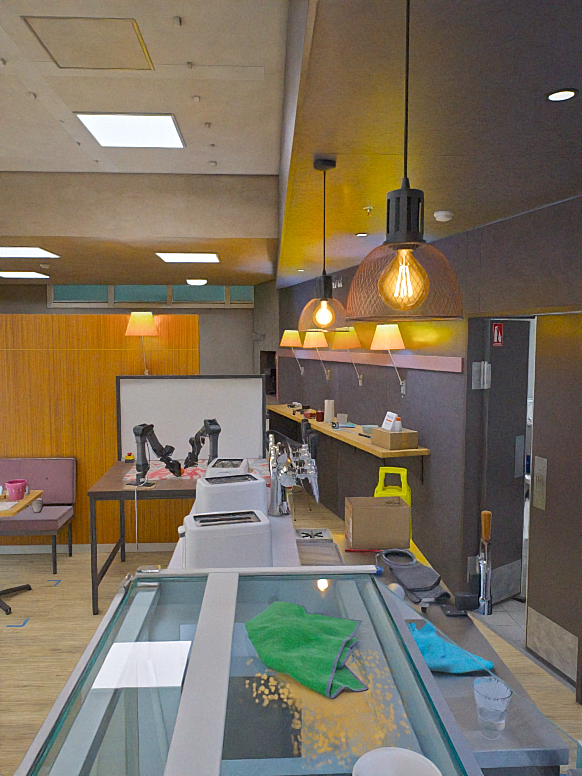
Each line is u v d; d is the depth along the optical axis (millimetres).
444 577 4267
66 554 5166
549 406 3329
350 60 1530
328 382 6470
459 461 4047
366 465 5544
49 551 5192
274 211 5084
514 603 4202
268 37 2772
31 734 2801
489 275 3679
